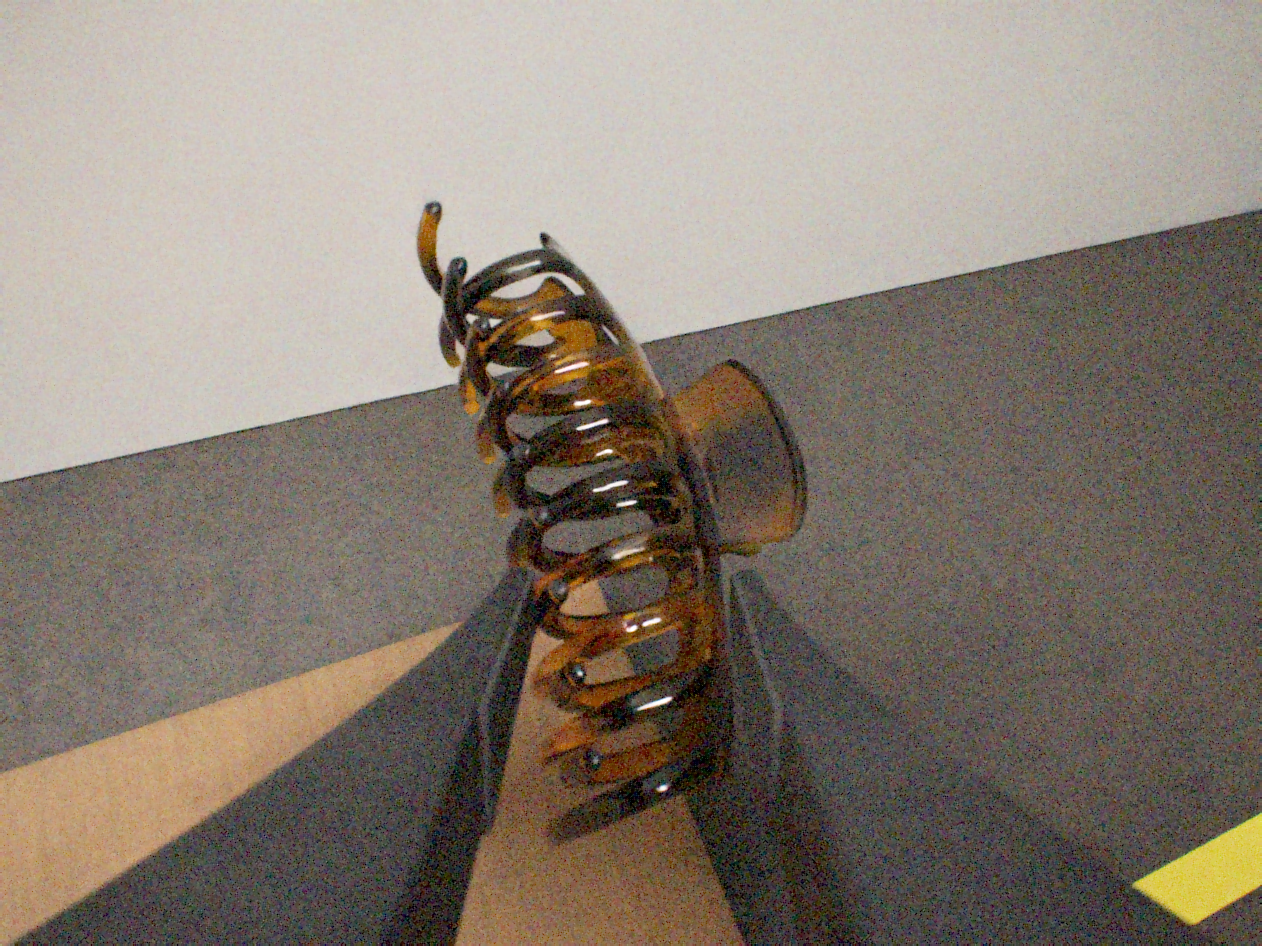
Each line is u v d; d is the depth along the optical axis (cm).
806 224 25.2
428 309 22.2
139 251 17.3
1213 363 31.9
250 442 23.6
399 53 15.7
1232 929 22.0
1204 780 23.8
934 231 28.3
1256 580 27.4
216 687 20.5
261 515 22.7
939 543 26.0
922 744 9.4
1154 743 24.1
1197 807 23.4
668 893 19.7
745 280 26.6
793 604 24.2
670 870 19.9
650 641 22.9
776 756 10.4
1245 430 30.5
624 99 18.6
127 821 18.5
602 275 23.7
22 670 19.9
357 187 17.9
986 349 30.2
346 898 7.0
